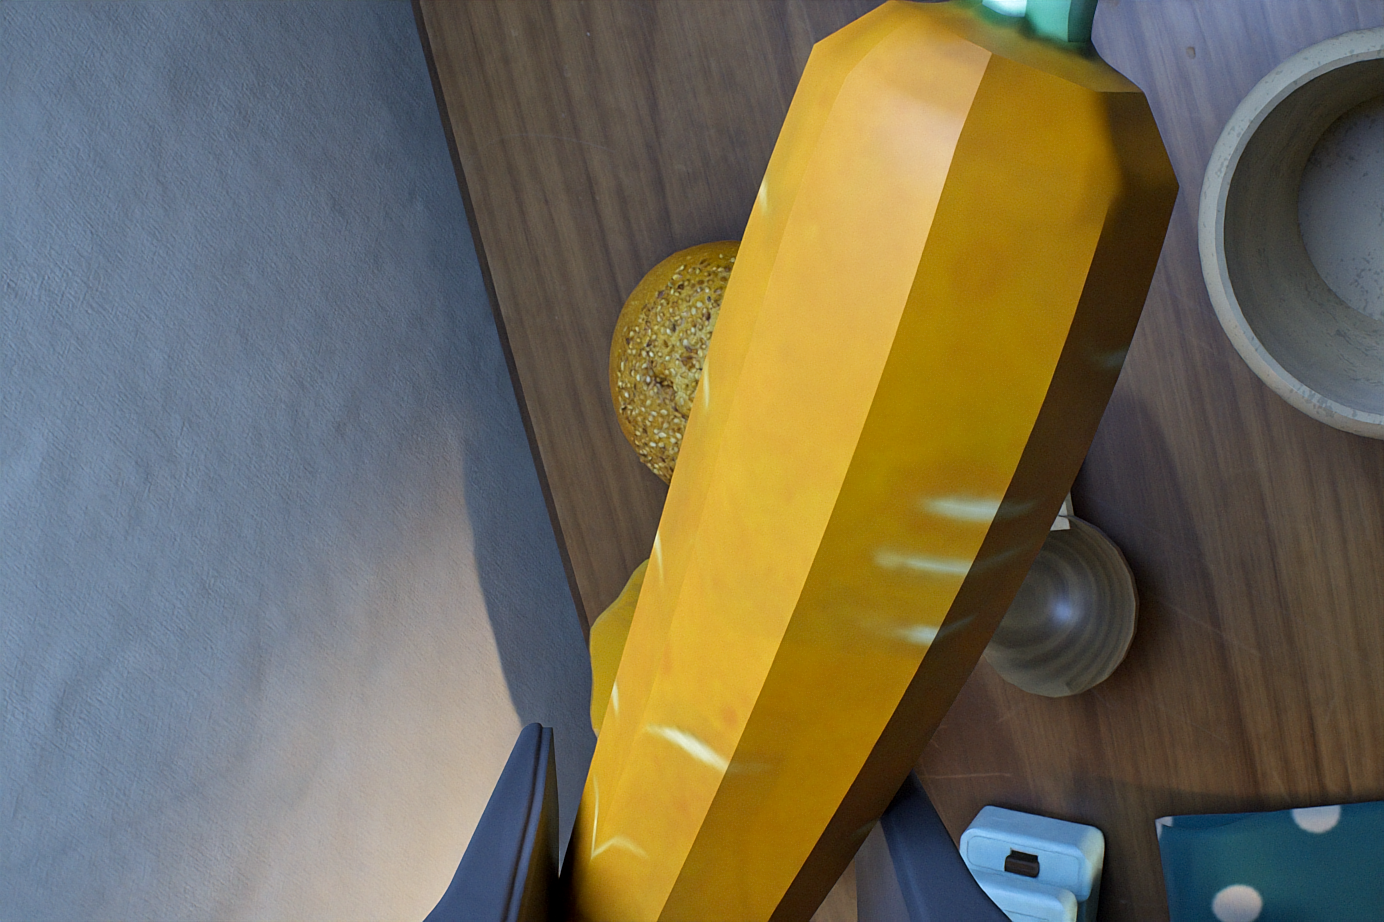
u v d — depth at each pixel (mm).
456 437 453
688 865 125
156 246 363
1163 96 328
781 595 110
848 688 114
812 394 103
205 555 364
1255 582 347
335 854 384
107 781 327
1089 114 94
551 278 427
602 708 432
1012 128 93
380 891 396
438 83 432
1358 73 283
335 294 417
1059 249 96
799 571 108
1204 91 323
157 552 351
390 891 399
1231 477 344
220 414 375
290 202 406
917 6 100
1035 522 112
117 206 353
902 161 95
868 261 98
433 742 424
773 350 105
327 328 412
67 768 318
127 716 335
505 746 450
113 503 341
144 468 351
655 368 376
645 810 128
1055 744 385
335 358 413
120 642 337
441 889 416
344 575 404
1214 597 353
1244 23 314
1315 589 339
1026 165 93
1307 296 307
